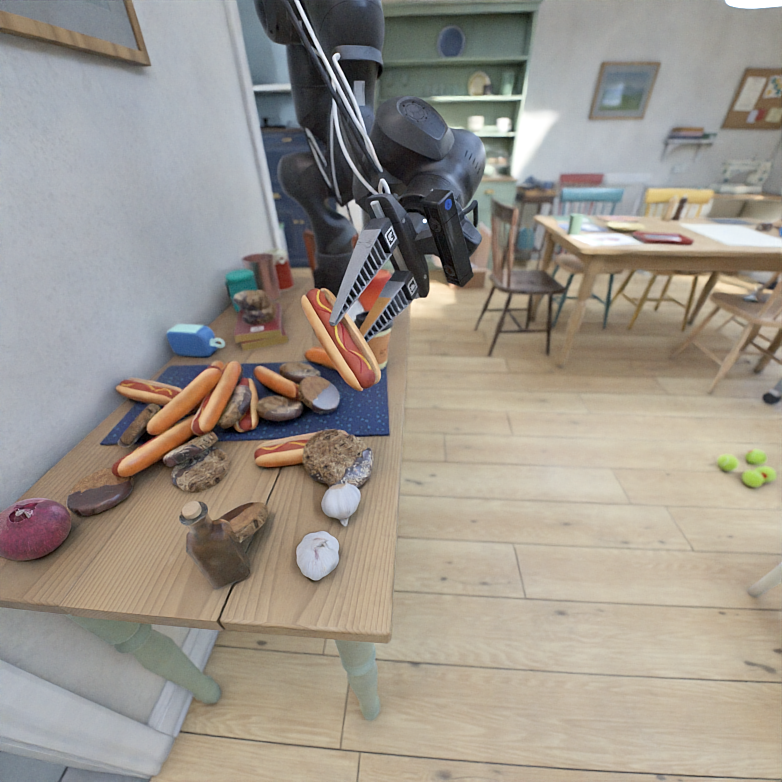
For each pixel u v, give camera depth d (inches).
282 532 17.32
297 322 37.26
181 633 34.80
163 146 30.33
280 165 33.74
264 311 33.14
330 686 35.95
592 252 65.36
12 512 15.26
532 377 82.08
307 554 14.81
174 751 31.93
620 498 54.30
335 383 27.56
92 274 24.06
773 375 81.46
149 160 28.80
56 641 22.02
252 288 38.02
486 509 53.16
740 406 72.21
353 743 32.38
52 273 21.30
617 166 137.39
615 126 129.77
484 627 40.22
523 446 63.88
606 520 51.22
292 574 15.62
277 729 33.23
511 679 36.18
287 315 38.79
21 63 18.87
